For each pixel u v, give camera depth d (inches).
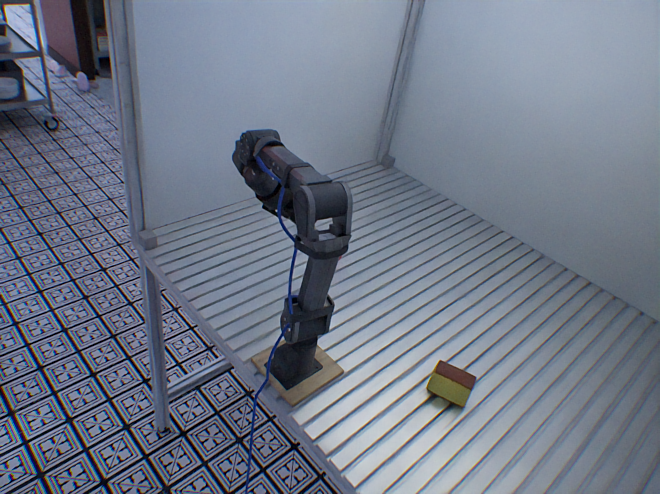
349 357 43.81
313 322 37.93
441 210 67.20
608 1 48.33
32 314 88.19
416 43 65.77
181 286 47.94
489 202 65.25
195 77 48.34
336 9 55.80
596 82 51.36
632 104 49.60
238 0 47.12
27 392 75.89
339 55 59.88
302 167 34.24
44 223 109.06
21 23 216.99
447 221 64.88
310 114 61.86
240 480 69.77
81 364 81.31
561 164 56.71
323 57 58.30
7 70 151.31
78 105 159.25
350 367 42.92
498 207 64.49
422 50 65.43
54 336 85.04
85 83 167.33
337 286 51.27
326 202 31.25
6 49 128.01
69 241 105.44
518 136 59.43
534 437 40.43
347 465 35.71
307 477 71.52
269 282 50.25
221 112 52.60
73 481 66.42
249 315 46.15
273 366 40.32
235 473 70.46
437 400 41.43
